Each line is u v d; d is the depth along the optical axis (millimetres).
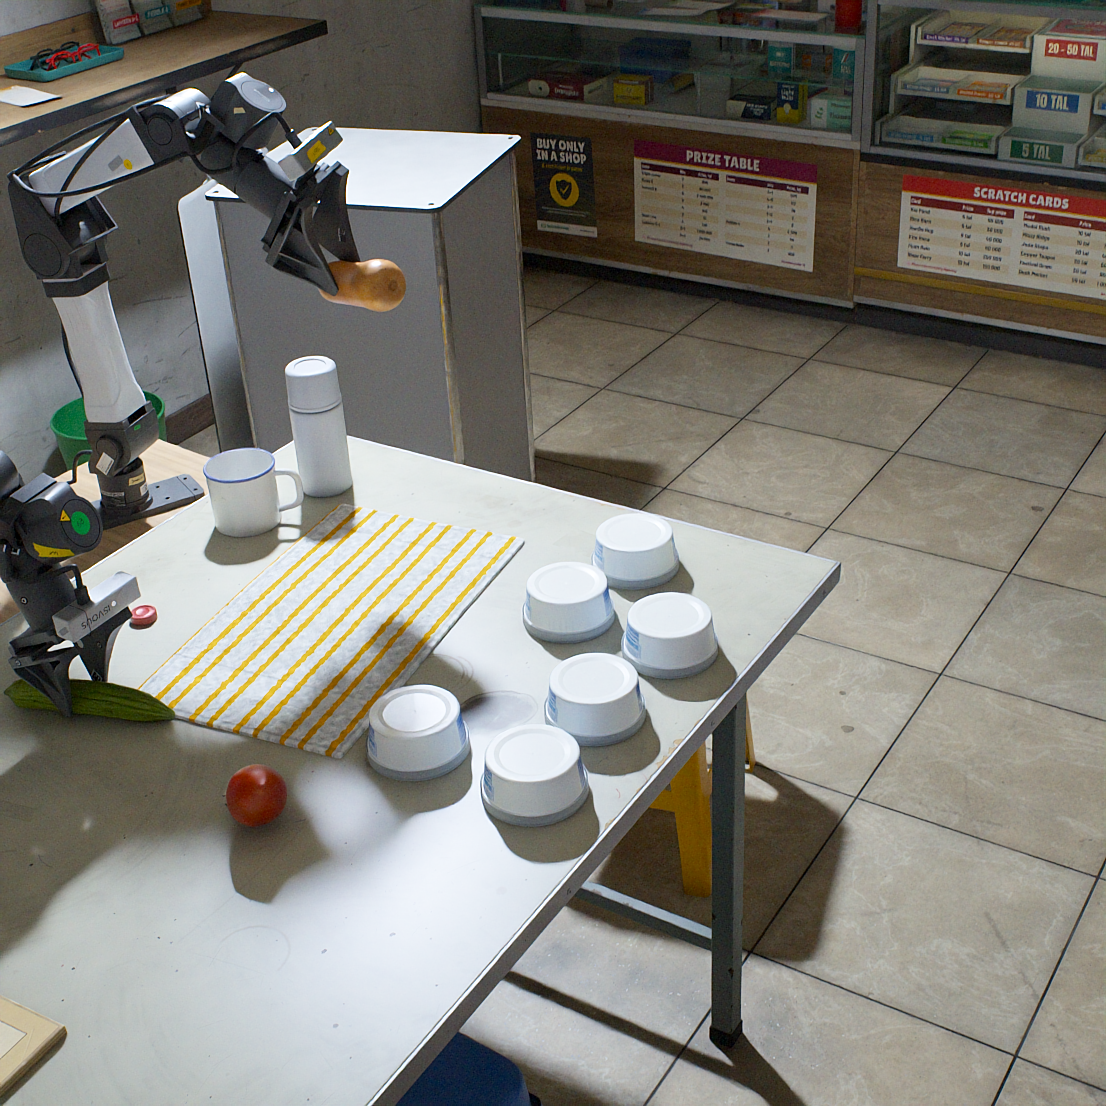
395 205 2602
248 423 3126
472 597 1773
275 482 1931
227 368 3021
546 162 4543
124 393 1967
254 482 1894
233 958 1307
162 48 3267
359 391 2834
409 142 2926
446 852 1409
